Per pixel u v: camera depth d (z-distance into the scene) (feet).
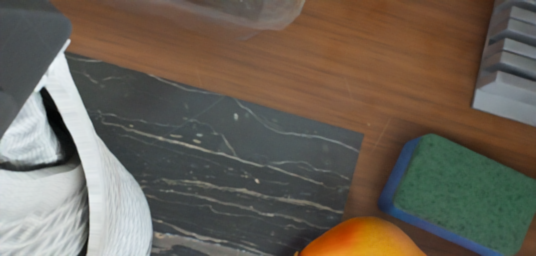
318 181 1.988
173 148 1.917
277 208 1.947
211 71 1.987
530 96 2.114
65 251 0.744
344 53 2.088
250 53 2.023
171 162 1.908
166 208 1.881
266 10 2.060
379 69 2.102
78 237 0.764
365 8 2.132
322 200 1.980
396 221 2.019
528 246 2.094
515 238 1.973
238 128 1.968
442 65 2.151
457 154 1.985
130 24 1.963
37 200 0.558
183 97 1.951
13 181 0.496
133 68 1.940
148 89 1.934
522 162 2.146
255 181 1.949
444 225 1.935
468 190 1.970
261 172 1.957
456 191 1.962
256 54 2.027
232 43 2.017
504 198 1.990
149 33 1.970
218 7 2.030
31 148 0.521
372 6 2.139
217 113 1.963
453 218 1.944
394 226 1.826
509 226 1.976
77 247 0.787
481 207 1.969
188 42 1.989
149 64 1.952
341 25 2.104
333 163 2.009
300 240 1.943
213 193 1.916
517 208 1.992
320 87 2.050
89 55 1.920
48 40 0.358
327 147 2.014
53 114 0.794
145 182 1.882
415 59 2.135
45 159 0.564
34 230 0.602
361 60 2.095
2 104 0.333
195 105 1.954
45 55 0.364
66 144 1.374
